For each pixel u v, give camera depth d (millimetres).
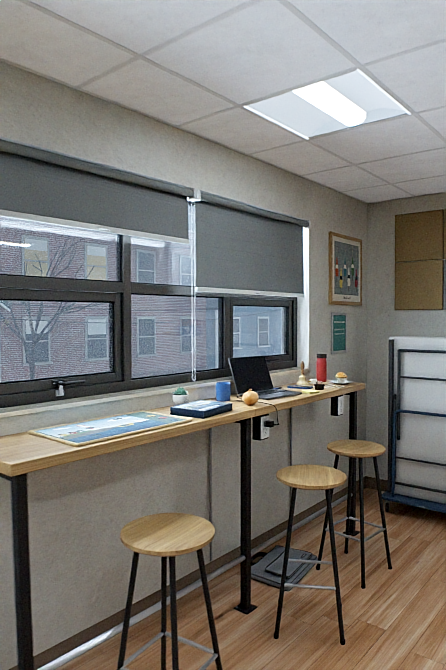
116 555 2413
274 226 3419
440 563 3090
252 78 2112
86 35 1770
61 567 2183
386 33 1758
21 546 1653
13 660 2013
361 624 2476
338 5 1599
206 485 2899
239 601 2698
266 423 2622
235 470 3100
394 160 3225
